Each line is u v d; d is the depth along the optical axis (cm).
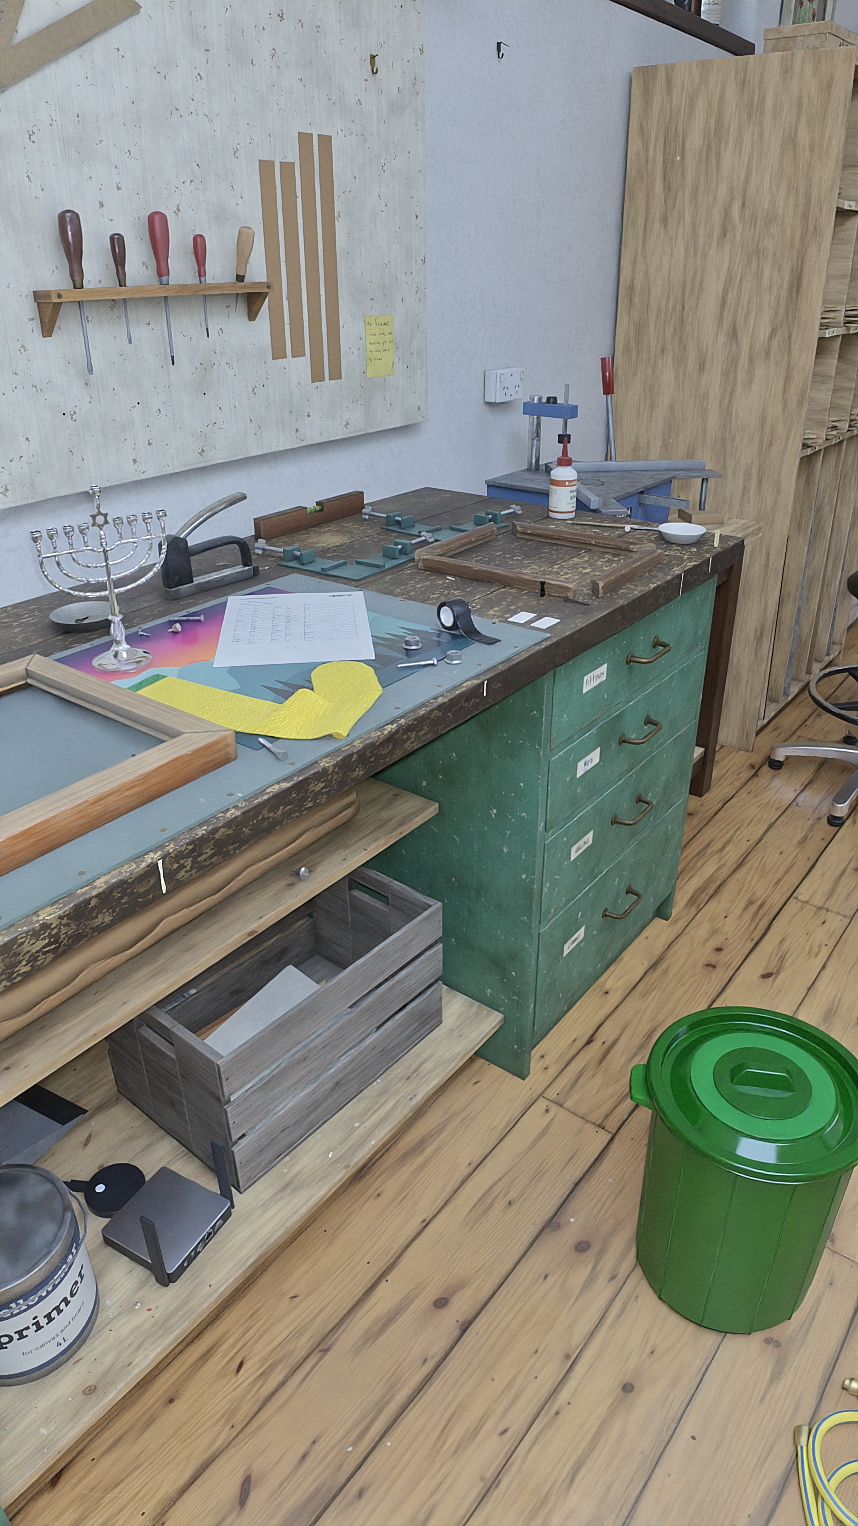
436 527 184.6
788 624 298.5
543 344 249.7
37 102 128.0
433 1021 170.8
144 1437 122.9
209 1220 134.1
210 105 149.3
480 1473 119.1
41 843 83.8
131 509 164.5
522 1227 151.6
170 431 162.1
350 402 194.4
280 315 173.4
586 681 151.3
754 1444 121.5
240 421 173.4
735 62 226.9
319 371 185.1
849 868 241.2
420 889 176.6
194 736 97.7
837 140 220.6
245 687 117.2
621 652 158.9
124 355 150.9
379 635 133.1
